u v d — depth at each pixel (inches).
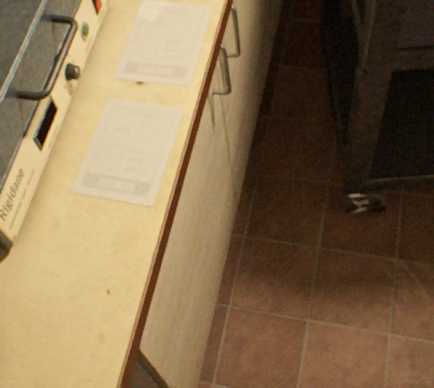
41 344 28.05
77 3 33.20
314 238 67.72
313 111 75.67
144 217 30.61
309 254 66.87
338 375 60.62
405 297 63.60
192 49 35.45
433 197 68.70
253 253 67.56
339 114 65.50
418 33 46.03
